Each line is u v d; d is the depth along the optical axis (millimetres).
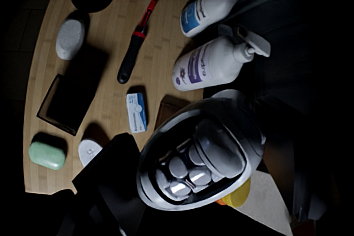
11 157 899
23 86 924
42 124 335
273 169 66
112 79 392
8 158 889
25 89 931
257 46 231
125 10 394
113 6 382
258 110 71
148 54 423
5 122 879
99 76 381
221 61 292
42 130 335
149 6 392
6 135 884
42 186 334
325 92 982
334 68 910
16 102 909
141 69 418
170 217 1358
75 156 365
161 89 439
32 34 919
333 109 926
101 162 62
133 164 80
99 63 379
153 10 422
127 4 395
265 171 333
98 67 379
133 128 398
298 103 1182
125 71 377
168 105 426
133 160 81
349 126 814
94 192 53
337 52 877
